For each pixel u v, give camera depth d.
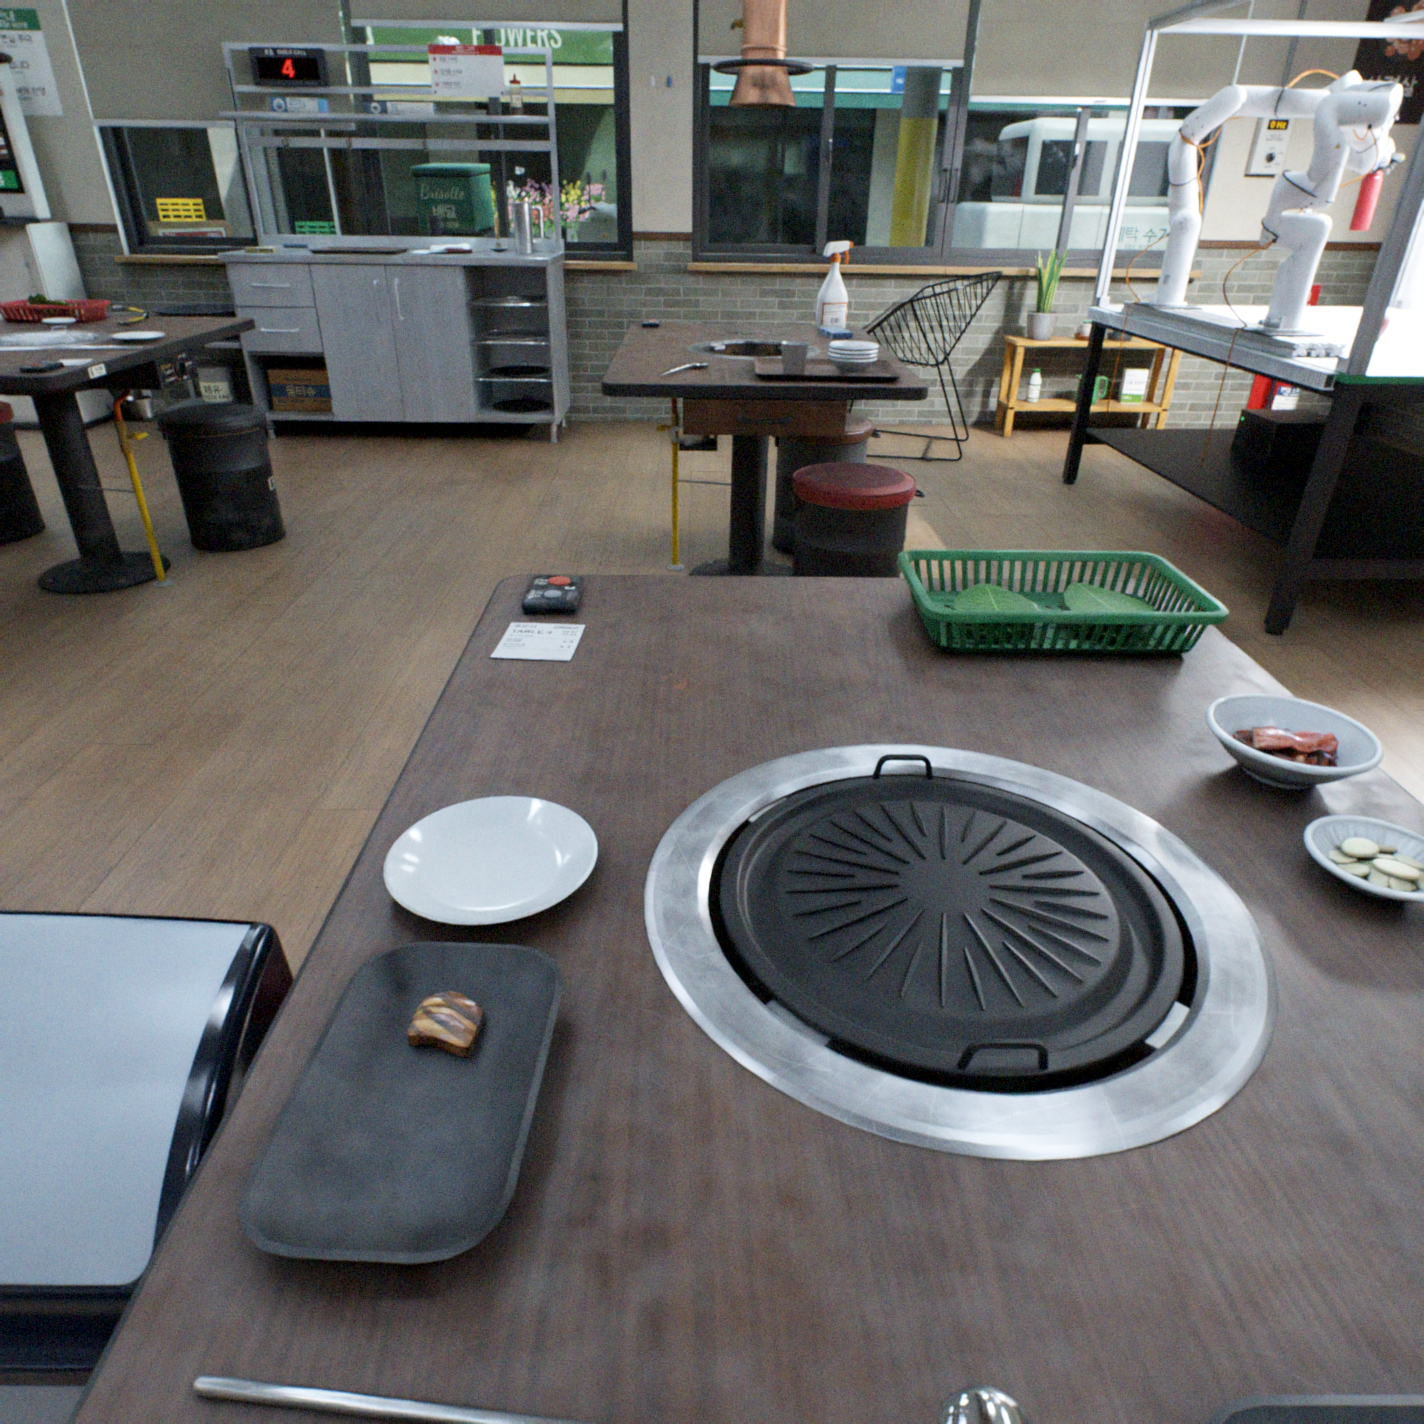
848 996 0.560
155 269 4.957
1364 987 0.569
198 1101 0.621
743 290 5.023
